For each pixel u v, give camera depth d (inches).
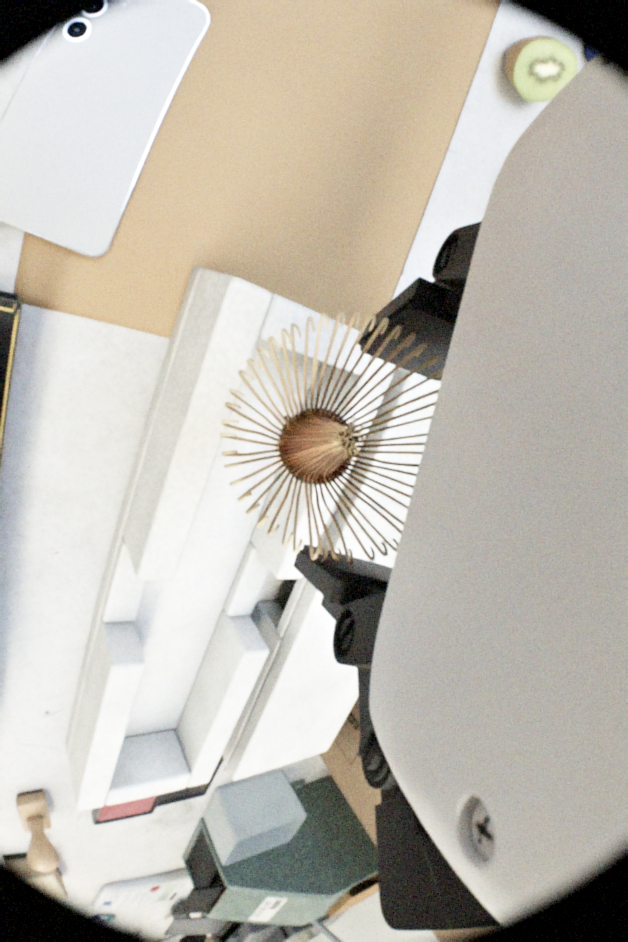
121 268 9.40
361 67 9.78
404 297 4.10
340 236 11.63
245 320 8.53
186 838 22.47
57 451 10.45
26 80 6.68
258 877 19.97
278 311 8.79
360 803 18.60
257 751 16.09
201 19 7.55
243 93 8.91
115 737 11.92
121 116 7.82
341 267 12.06
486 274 2.30
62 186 7.90
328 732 18.29
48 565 11.59
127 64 7.40
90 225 8.47
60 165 7.72
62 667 13.27
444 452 2.17
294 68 9.13
